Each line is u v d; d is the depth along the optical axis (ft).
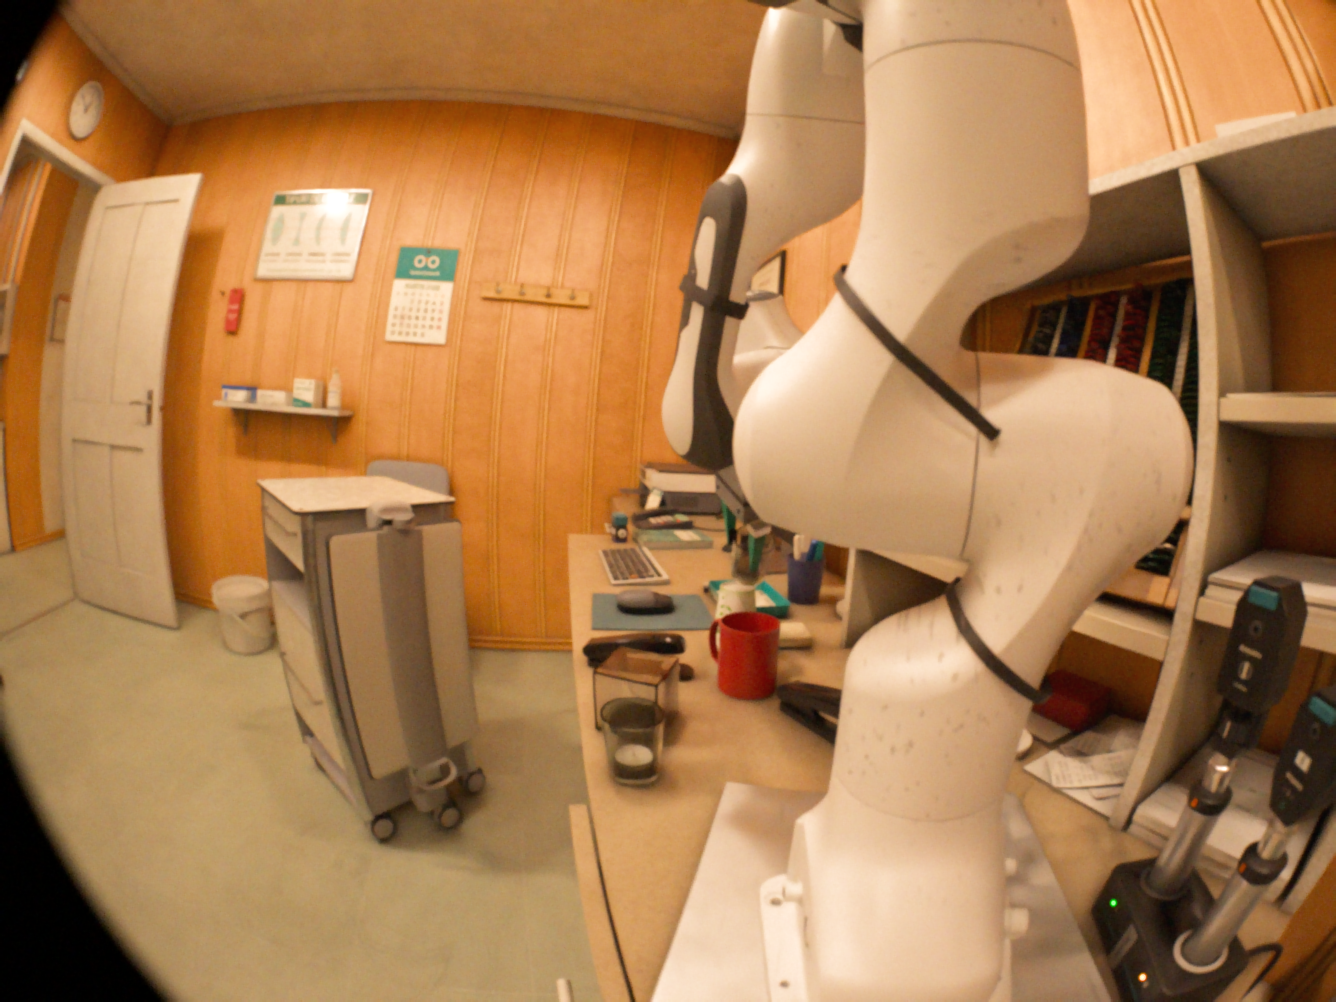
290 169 5.024
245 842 1.518
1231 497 1.102
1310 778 0.367
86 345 2.436
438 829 2.886
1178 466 0.642
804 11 0.845
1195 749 1.218
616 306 7.386
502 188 6.592
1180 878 0.596
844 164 1.161
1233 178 1.017
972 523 0.738
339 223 5.536
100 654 1.781
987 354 0.821
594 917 0.792
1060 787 1.311
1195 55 1.415
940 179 0.610
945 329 0.679
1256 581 0.669
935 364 0.704
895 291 0.683
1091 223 1.601
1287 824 0.367
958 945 0.548
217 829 1.401
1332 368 1.086
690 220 7.774
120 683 1.772
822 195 1.196
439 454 6.413
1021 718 0.738
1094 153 2.081
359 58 4.537
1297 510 1.203
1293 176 0.862
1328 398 0.730
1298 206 0.983
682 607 3.099
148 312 3.283
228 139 4.294
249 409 5.042
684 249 7.757
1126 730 1.578
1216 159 0.968
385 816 2.589
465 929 1.955
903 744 0.732
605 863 0.985
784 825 1.197
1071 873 0.908
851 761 0.808
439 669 3.098
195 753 1.954
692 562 4.238
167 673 2.616
